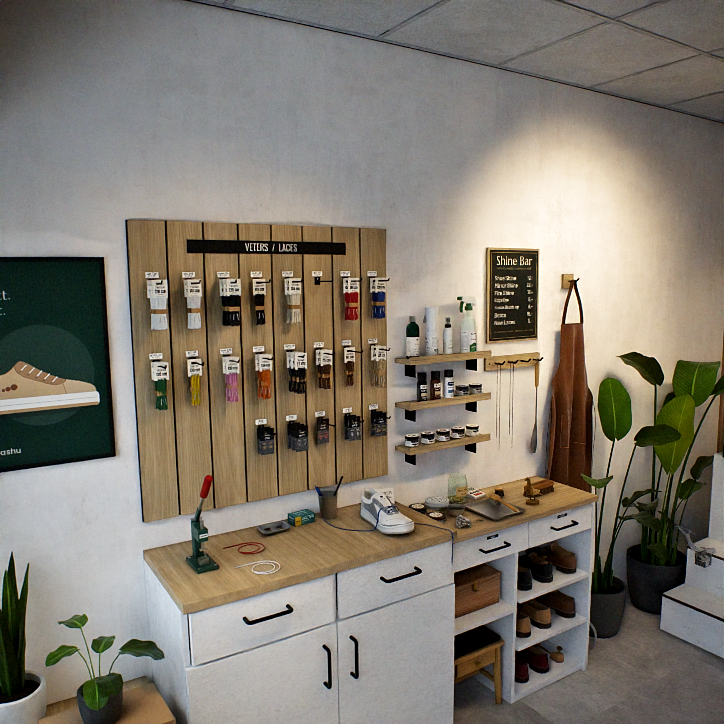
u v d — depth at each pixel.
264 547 2.173
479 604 2.637
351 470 2.554
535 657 2.867
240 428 2.286
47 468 1.977
